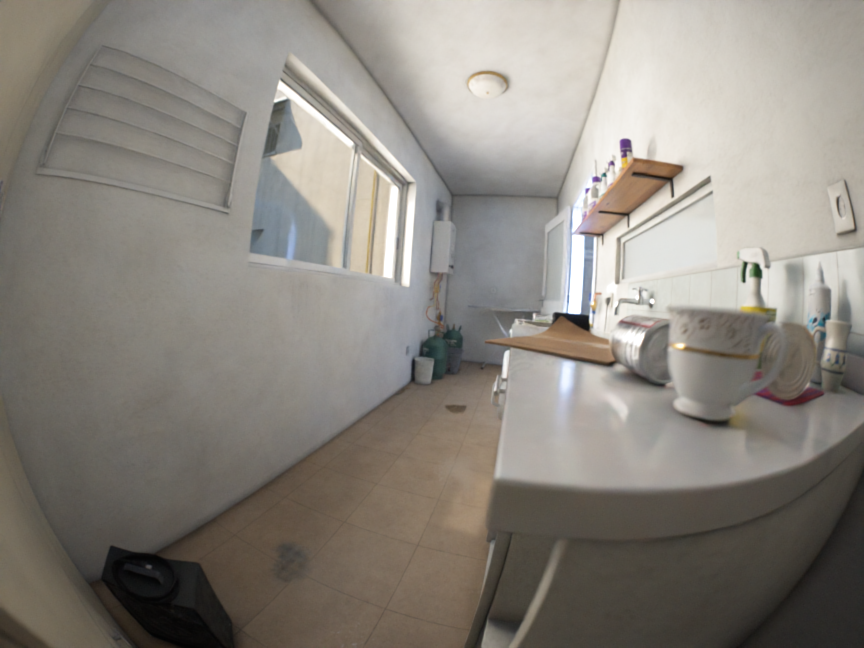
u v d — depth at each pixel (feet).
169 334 2.648
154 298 2.442
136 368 2.248
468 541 3.370
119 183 1.818
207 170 2.836
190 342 2.925
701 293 2.254
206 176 2.843
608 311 5.430
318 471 4.761
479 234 14.687
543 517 0.346
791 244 0.965
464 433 6.854
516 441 0.475
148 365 2.392
